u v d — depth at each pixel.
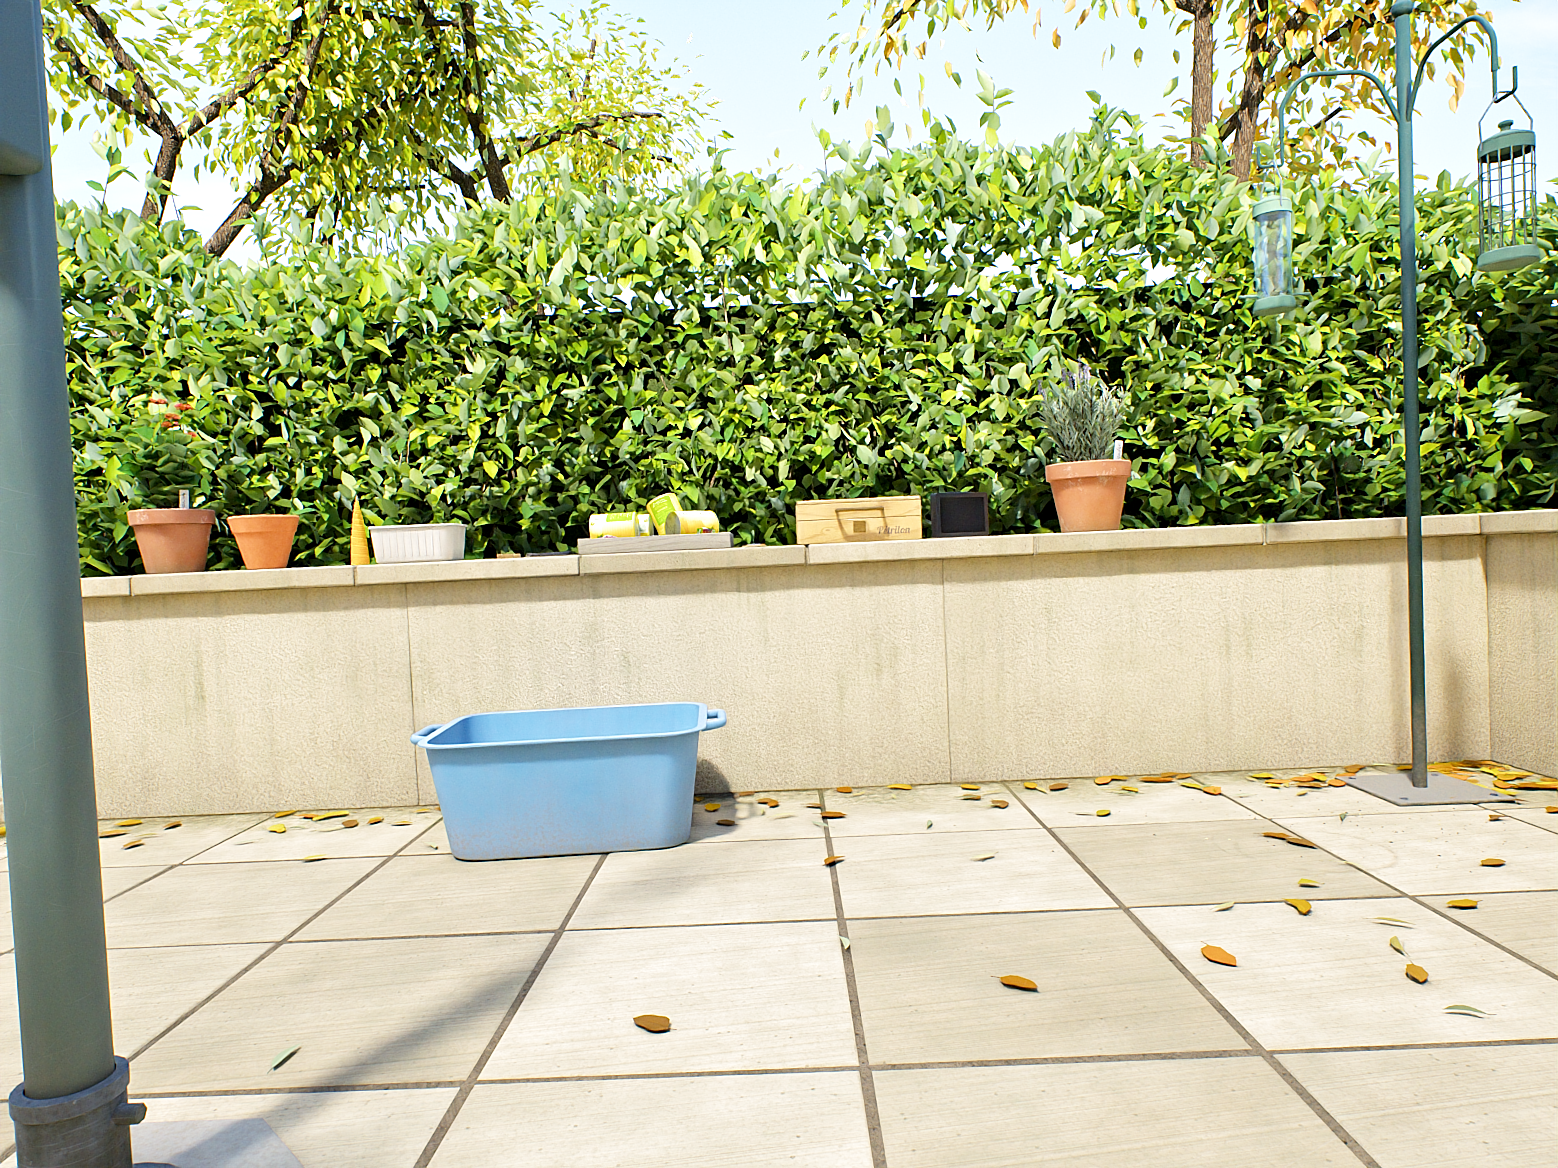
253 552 2.226
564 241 2.565
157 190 2.861
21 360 0.748
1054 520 2.653
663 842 1.782
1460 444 2.709
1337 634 2.160
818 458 2.586
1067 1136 0.871
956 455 2.528
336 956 1.359
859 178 2.722
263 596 2.185
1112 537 2.129
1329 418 2.558
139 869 1.812
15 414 0.746
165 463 2.229
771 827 1.900
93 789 0.792
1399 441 2.638
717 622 2.175
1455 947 1.224
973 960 1.249
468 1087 1.001
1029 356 2.549
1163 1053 1.006
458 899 1.571
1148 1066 0.981
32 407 0.753
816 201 2.684
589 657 2.181
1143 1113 0.901
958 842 1.748
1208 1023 1.062
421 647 2.184
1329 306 2.575
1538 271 2.466
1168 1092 0.933
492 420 2.732
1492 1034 1.011
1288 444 2.618
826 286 2.574
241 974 1.314
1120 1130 0.876
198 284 2.605
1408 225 1.901
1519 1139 0.837
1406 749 2.168
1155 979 1.173
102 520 2.672
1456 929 1.279
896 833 1.825
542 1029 1.114
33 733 0.753
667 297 2.702
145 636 2.191
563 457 2.658
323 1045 1.101
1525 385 2.528
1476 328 2.608
